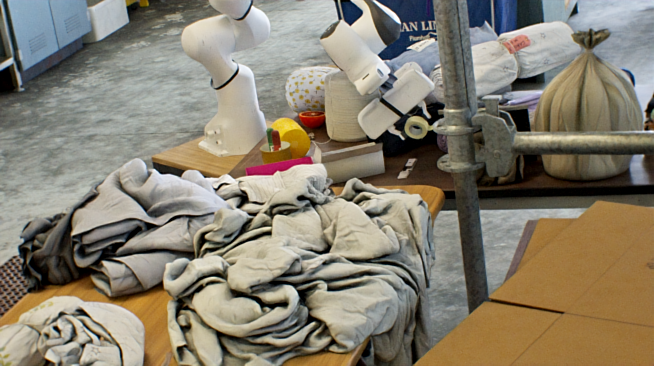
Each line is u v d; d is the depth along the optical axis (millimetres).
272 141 3470
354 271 2528
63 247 2873
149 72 7629
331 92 3588
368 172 3339
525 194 3126
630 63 6493
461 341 2122
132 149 6303
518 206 3156
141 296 2766
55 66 8083
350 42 3207
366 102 3580
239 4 3603
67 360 2367
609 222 2479
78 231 2828
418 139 3482
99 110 7022
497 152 2982
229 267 2546
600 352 2029
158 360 2480
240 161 3590
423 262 2666
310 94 3792
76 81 7667
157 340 2560
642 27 7075
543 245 2448
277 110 6573
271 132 3462
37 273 2863
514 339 2105
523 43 3379
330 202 2849
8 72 7656
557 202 3125
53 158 6342
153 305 2715
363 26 3280
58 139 6626
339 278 2713
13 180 6111
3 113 7231
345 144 3602
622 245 2380
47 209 5674
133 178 2930
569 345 2063
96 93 7355
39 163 6299
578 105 3052
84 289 2842
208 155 3811
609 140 2879
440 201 3049
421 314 2654
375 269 2541
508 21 5899
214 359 2406
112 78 7617
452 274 4496
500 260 4548
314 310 2473
